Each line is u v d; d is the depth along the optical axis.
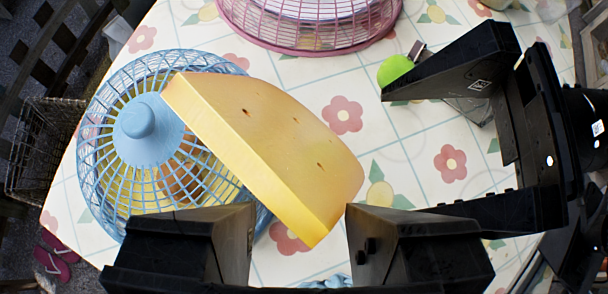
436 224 0.084
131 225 0.080
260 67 0.464
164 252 0.076
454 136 0.456
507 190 0.158
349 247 0.157
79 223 0.391
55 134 1.109
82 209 0.397
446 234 0.081
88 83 1.260
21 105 0.966
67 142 1.113
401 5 0.504
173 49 0.358
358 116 0.454
